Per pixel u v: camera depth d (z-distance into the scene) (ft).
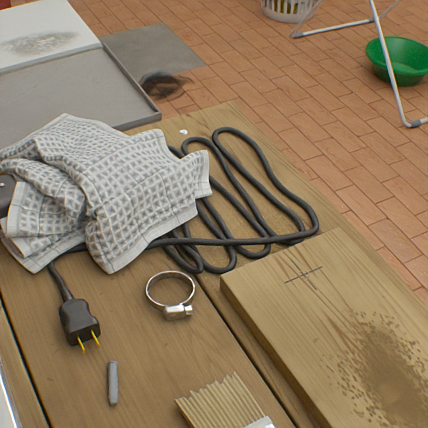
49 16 3.216
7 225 1.916
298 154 6.966
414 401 1.541
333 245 1.946
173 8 9.620
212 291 1.887
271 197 2.162
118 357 1.710
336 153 6.991
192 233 2.061
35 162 2.135
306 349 1.666
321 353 1.657
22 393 1.615
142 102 2.667
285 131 7.272
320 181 6.639
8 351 1.711
